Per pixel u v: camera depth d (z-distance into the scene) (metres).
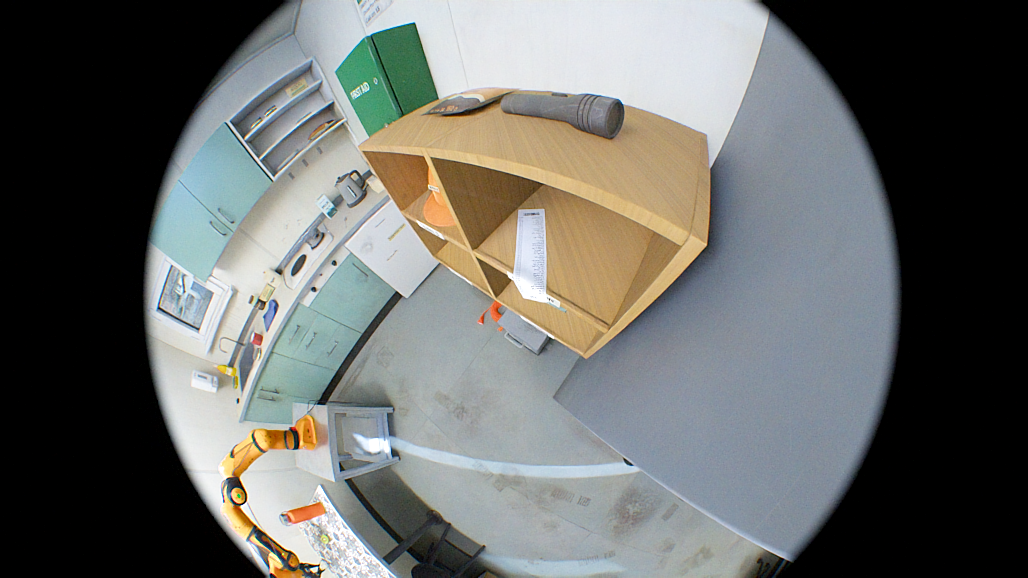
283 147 0.595
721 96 0.131
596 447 1.129
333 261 1.000
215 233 0.328
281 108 0.367
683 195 0.125
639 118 0.206
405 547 0.540
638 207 0.121
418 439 1.236
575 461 1.103
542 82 0.286
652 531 0.737
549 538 0.840
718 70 0.102
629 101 0.237
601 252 0.372
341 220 1.086
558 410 1.274
